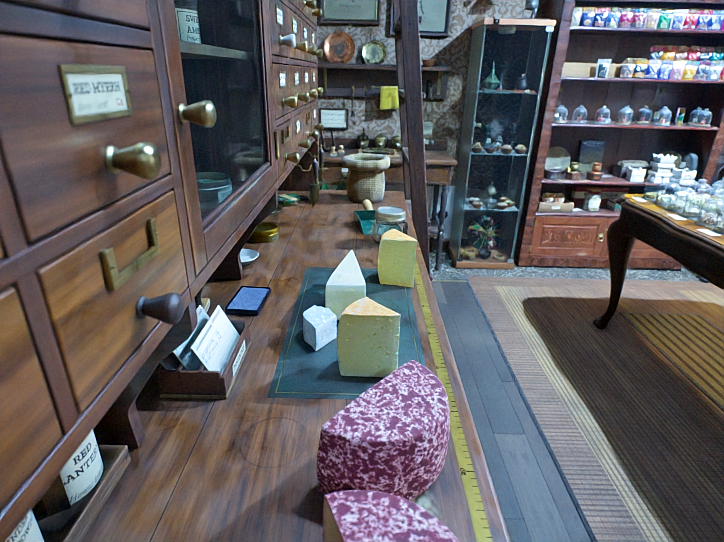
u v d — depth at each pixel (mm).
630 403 1992
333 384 653
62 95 253
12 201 219
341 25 3050
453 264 3436
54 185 248
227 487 488
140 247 346
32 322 234
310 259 1087
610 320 2674
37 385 238
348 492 383
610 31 2795
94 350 289
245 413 594
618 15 2771
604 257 3374
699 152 3221
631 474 1634
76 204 267
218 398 618
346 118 3278
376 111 3275
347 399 624
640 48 3078
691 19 2776
